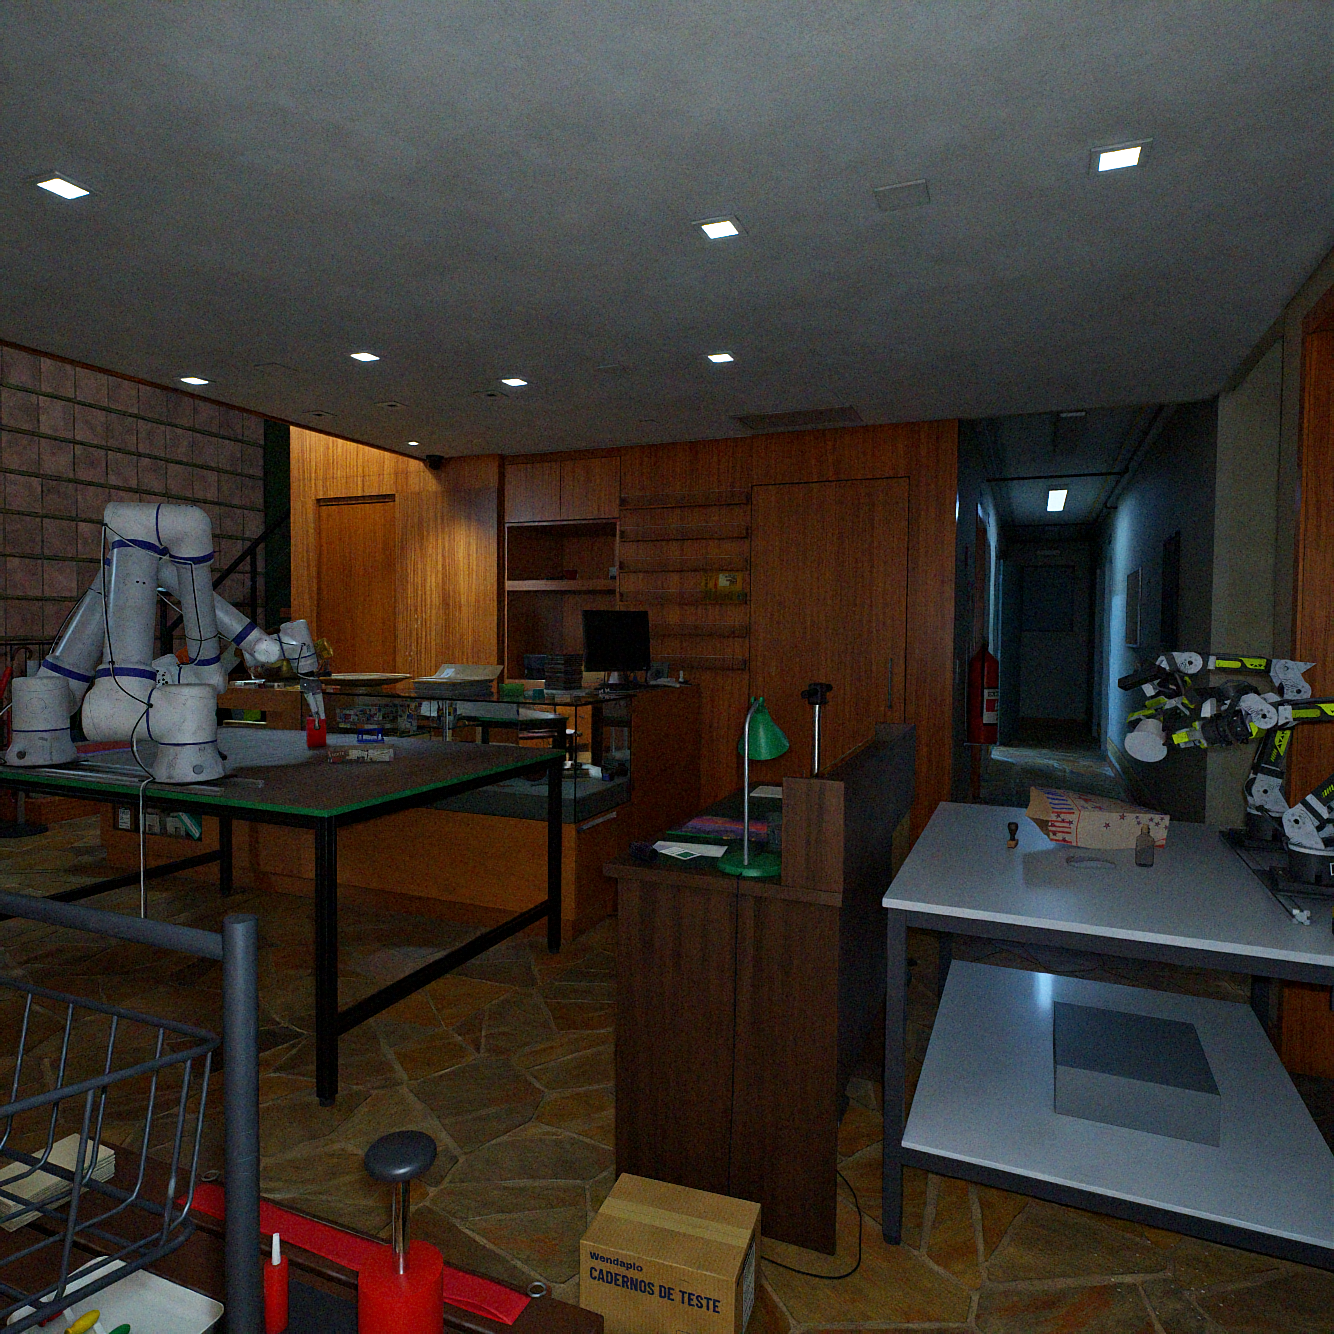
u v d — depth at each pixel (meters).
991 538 7.988
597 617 4.742
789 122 1.837
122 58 1.648
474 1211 1.979
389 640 5.814
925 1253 1.862
